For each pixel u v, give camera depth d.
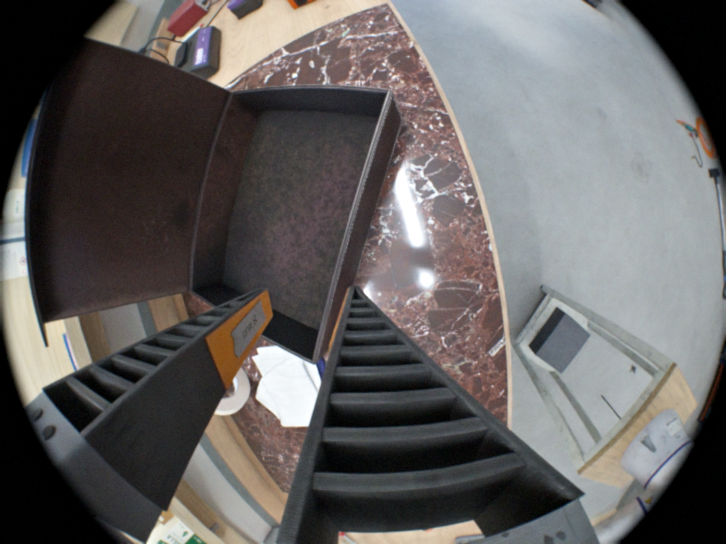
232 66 0.337
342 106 0.267
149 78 0.138
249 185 0.348
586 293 0.954
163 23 0.327
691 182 0.504
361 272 0.324
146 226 0.226
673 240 0.668
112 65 0.085
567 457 1.058
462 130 1.024
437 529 0.383
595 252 0.909
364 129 0.287
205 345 0.061
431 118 0.267
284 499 0.519
